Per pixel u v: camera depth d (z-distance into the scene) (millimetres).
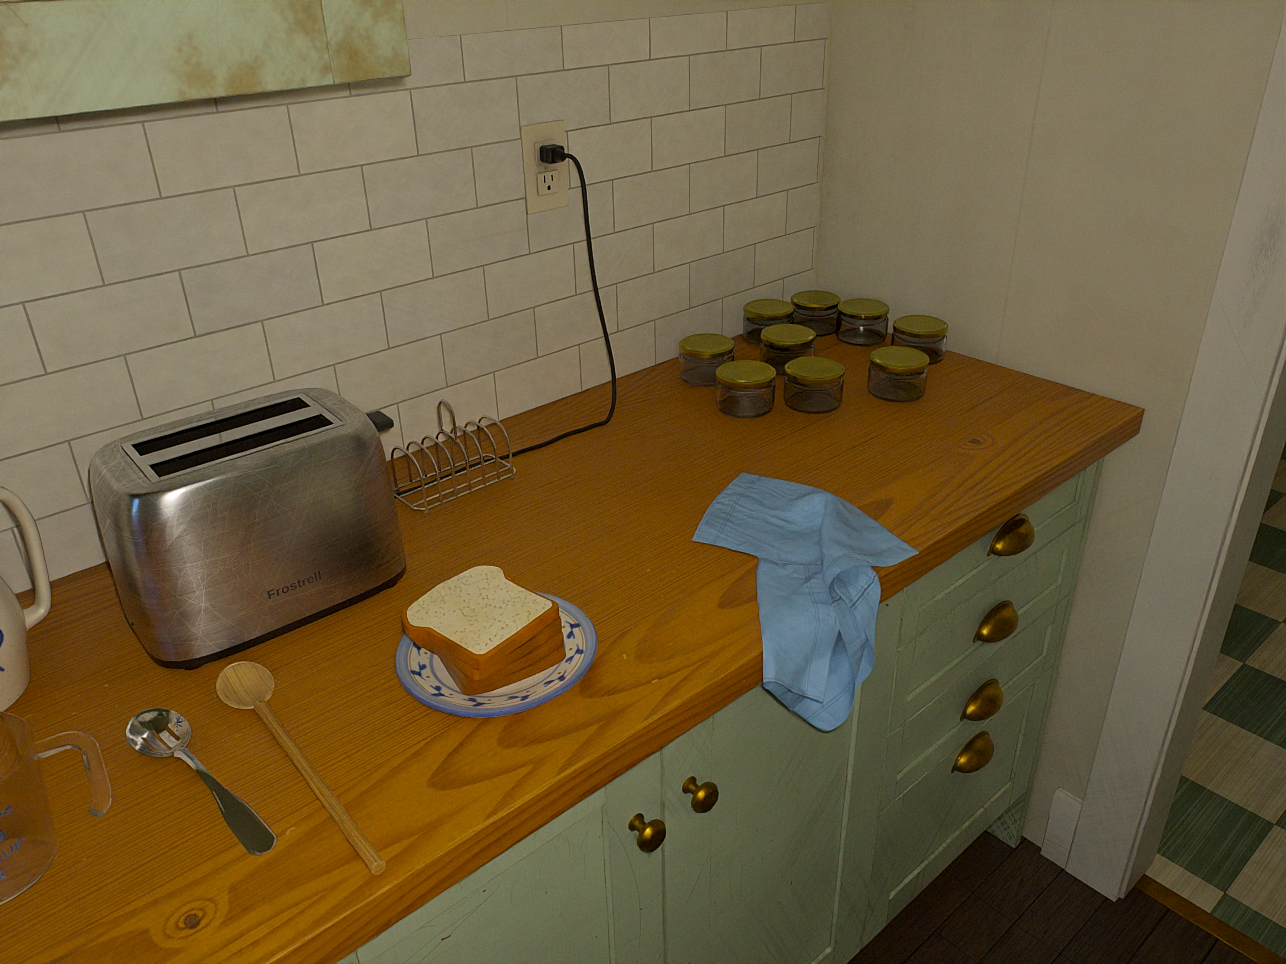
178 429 989
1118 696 1625
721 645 978
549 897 957
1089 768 1738
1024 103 1437
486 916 903
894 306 1723
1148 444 1466
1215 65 1241
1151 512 1497
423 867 754
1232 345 1317
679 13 1418
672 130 1471
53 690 941
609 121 1390
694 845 1089
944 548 1157
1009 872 1833
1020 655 1574
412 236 1249
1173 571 1483
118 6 683
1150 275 1384
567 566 1107
